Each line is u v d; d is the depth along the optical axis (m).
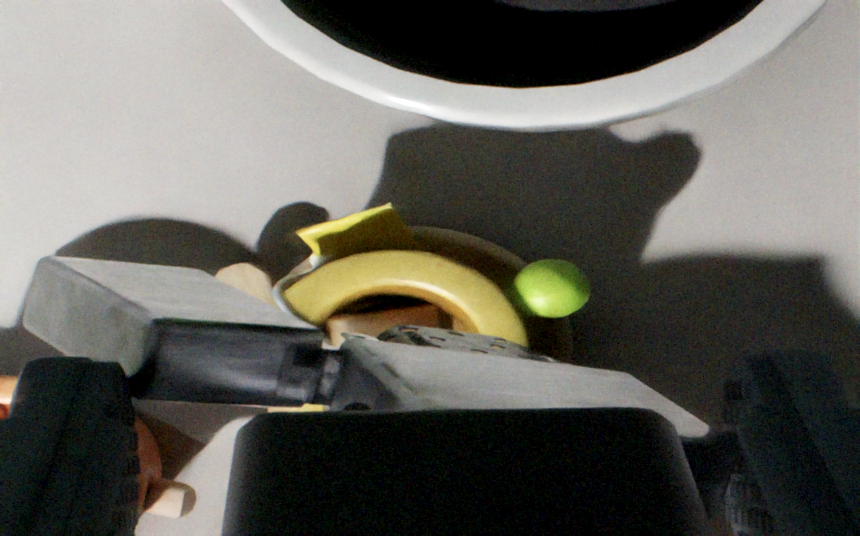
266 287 0.453
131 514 0.243
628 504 0.143
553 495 0.144
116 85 0.459
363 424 0.154
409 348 0.257
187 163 0.463
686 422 0.248
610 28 0.374
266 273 0.452
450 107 0.362
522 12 0.373
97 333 0.255
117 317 0.251
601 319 0.470
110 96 0.459
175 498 0.450
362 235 0.447
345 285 0.433
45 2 0.455
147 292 0.258
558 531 0.139
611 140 0.461
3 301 0.470
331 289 0.433
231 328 0.249
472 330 0.445
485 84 0.364
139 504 0.441
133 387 0.247
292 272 0.459
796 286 0.468
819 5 0.359
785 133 0.460
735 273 0.467
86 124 0.461
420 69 0.367
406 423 0.155
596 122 0.369
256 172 0.463
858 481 0.214
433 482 0.145
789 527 0.208
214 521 0.481
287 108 0.460
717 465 0.242
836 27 0.455
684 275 0.467
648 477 0.147
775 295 0.468
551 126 0.370
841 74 0.457
